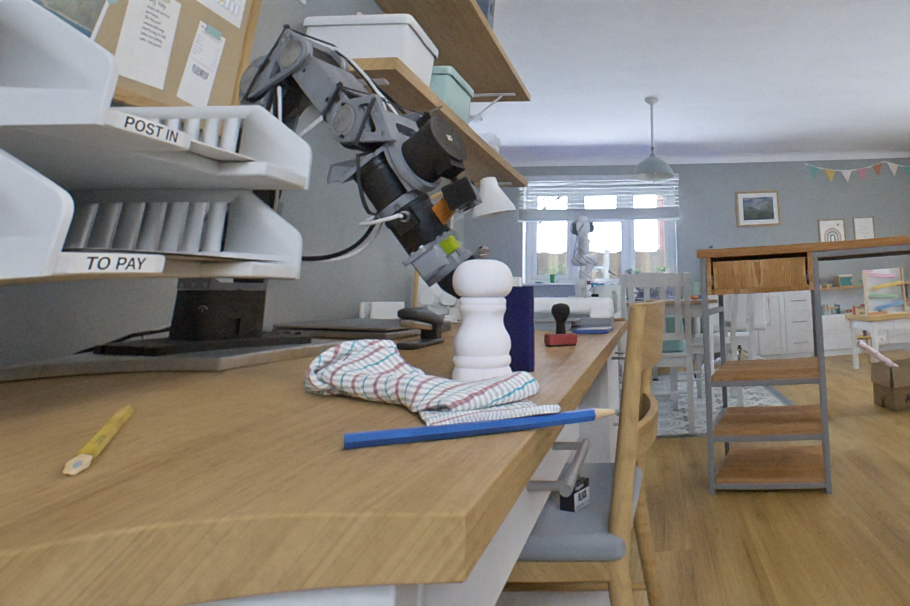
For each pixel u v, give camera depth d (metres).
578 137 6.232
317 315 1.148
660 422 3.486
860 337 5.383
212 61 0.845
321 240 1.187
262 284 0.677
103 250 0.348
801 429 2.179
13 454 0.291
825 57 4.306
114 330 0.680
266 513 0.194
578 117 5.531
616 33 3.780
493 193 1.667
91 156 0.405
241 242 0.540
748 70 4.512
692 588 1.424
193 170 0.466
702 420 3.508
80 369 0.524
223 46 0.872
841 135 6.577
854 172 7.372
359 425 0.328
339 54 0.753
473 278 0.525
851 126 6.219
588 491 0.908
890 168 7.407
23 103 0.326
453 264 0.588
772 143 6.806
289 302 1.051
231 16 0.890
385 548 0.192
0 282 0.369
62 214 0.308
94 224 0.533
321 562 0.189
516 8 3.377
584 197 7.254
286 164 0.568
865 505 1.938
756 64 4.397
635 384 0.844
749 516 1.916
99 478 0.240
